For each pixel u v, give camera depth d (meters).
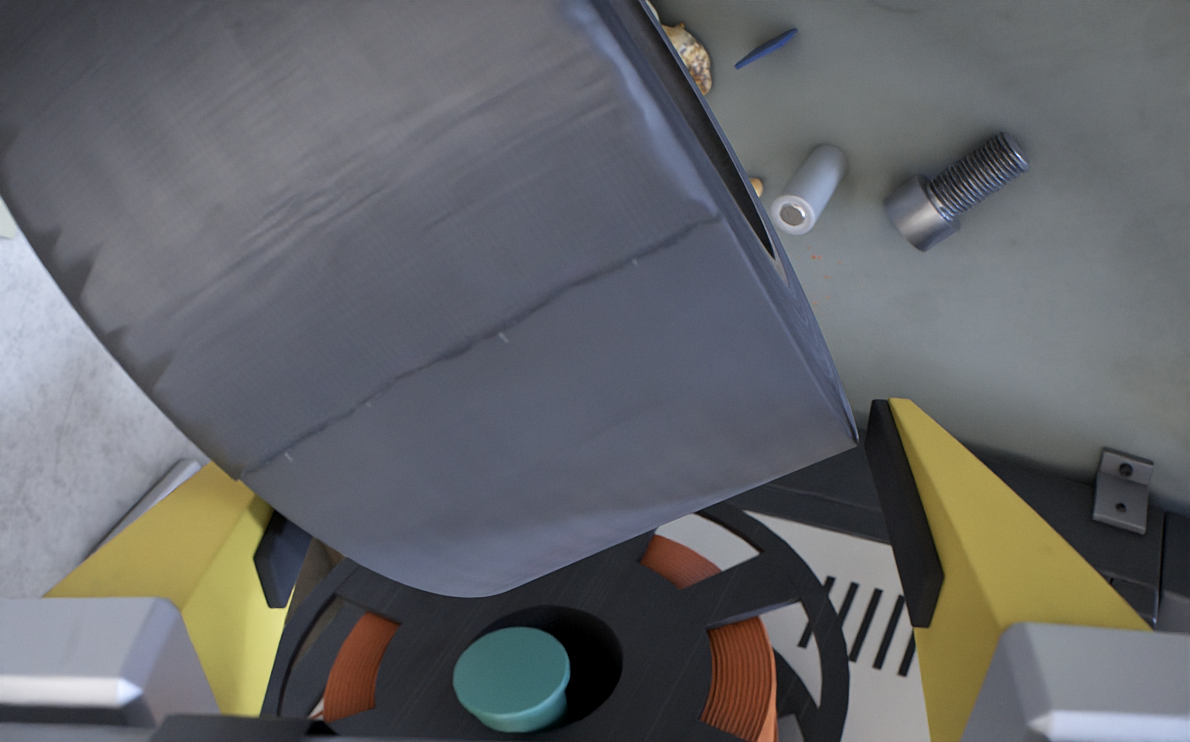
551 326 0.075
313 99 0.062
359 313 0.074
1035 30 0.294
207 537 0.091
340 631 0.470
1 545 0.467
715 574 0.341
